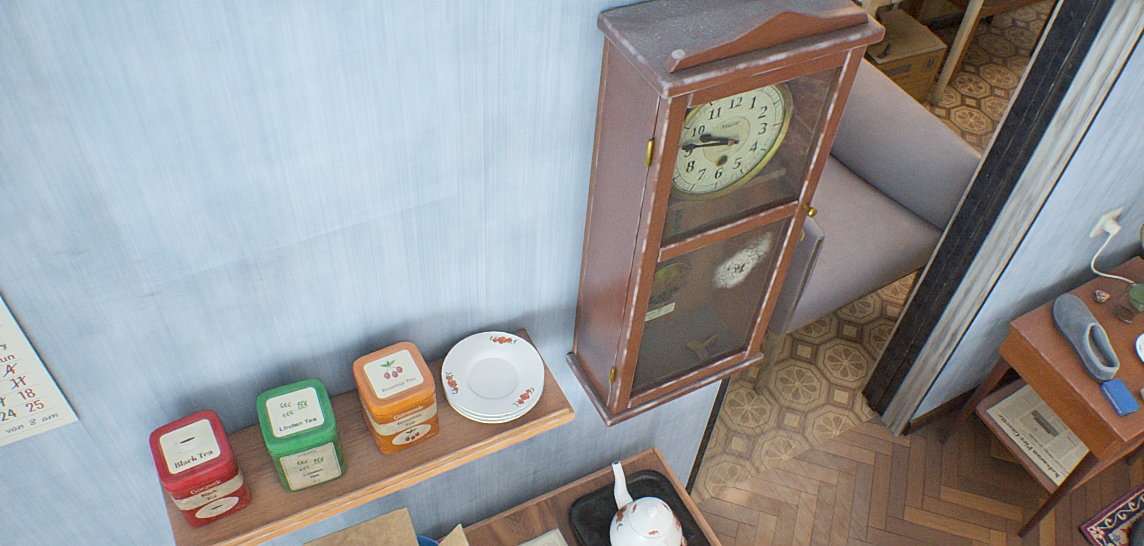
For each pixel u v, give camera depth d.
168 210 0.871
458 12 0.874
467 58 0.919
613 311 1.211
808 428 2.702
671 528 1.534
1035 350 2.216
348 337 1.140
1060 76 1.806
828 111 1.054
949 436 2.652
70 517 1.125
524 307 1.278
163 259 0.911
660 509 1.530
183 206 0.877
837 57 0.983
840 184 2.718
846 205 2.653
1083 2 1.689
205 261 0.940
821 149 1.099
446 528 1.661
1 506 1.047
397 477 1.121
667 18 0.953
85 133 0.770
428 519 1.601
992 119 3.843
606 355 1.286
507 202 1.104
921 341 2.471
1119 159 2.014
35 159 0.762
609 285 1.195
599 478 1.710
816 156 1.105
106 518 1.162
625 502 1.618
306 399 1.072
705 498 2.522
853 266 2.557
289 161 0.902
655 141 0.955
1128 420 2.071
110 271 0.888
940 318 2.365
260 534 1.064
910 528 2.490
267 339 1.071
